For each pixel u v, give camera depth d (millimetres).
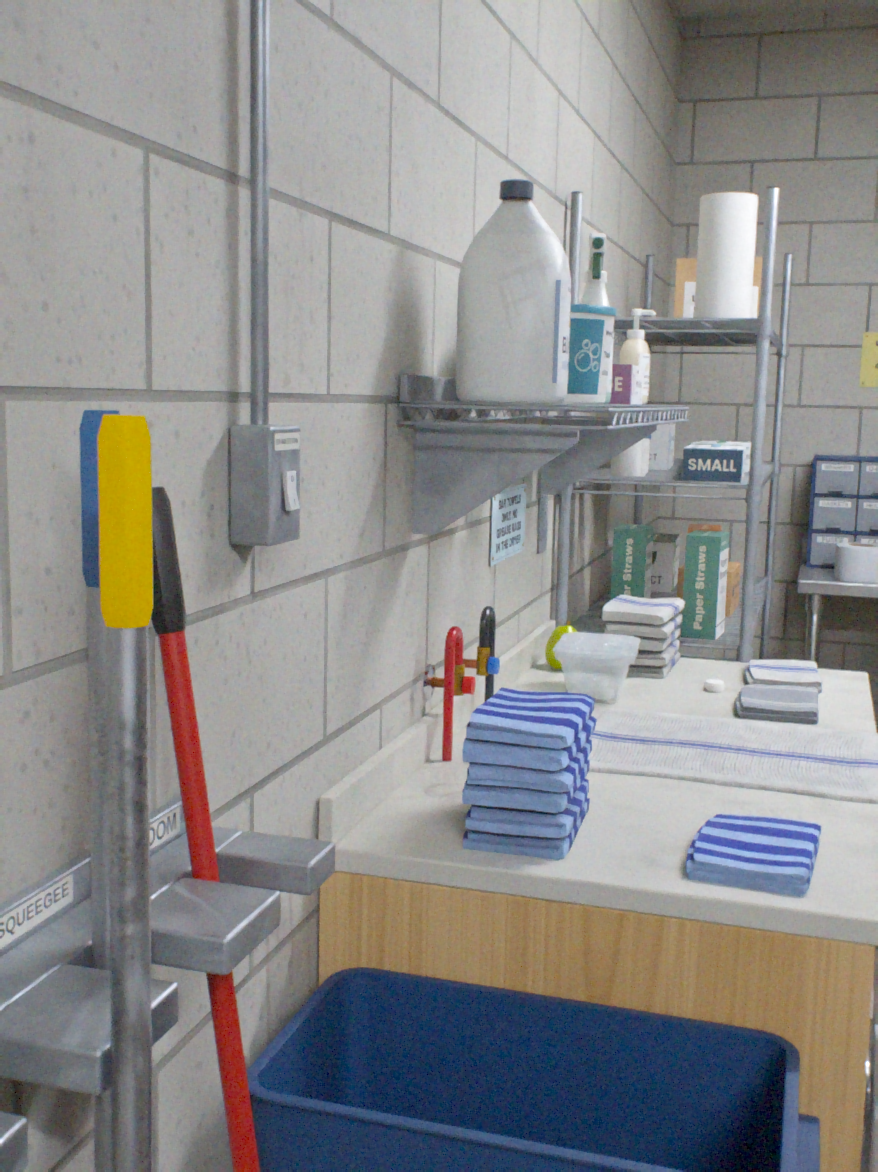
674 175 4354
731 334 3192
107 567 717
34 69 894
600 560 3384
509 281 1660
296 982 1479
